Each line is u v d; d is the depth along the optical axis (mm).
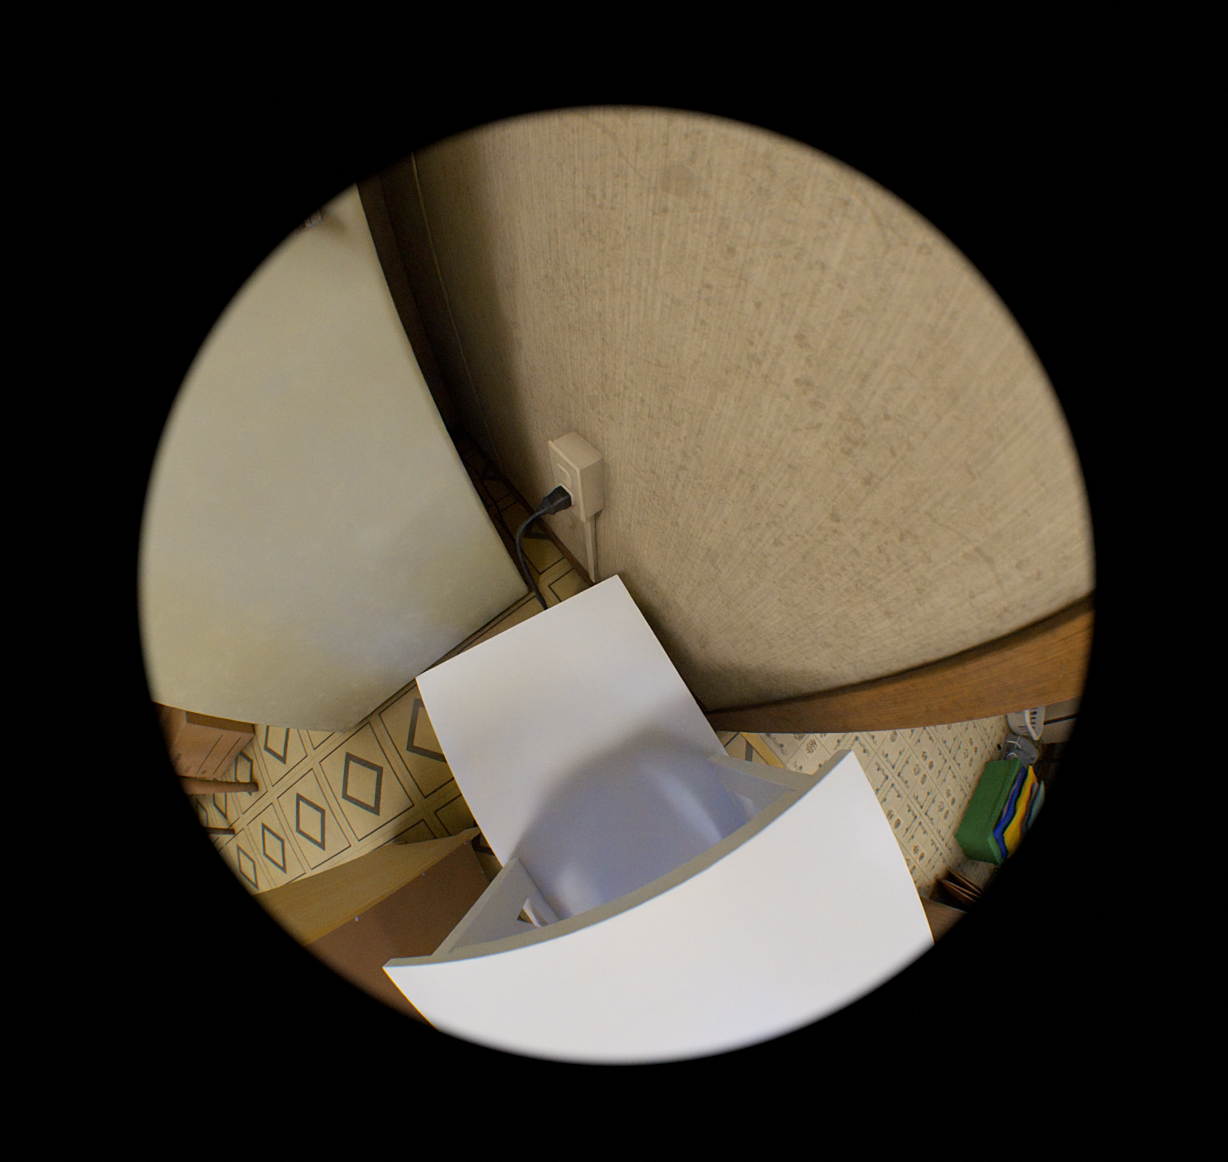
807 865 130
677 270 143
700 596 403
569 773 397
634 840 360
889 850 126
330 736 654
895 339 85
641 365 231
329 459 244
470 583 599
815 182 51
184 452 101
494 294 310
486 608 711
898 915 99
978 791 550
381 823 577
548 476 602
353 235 102
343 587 372
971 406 72
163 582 124
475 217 209
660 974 102
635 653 467
